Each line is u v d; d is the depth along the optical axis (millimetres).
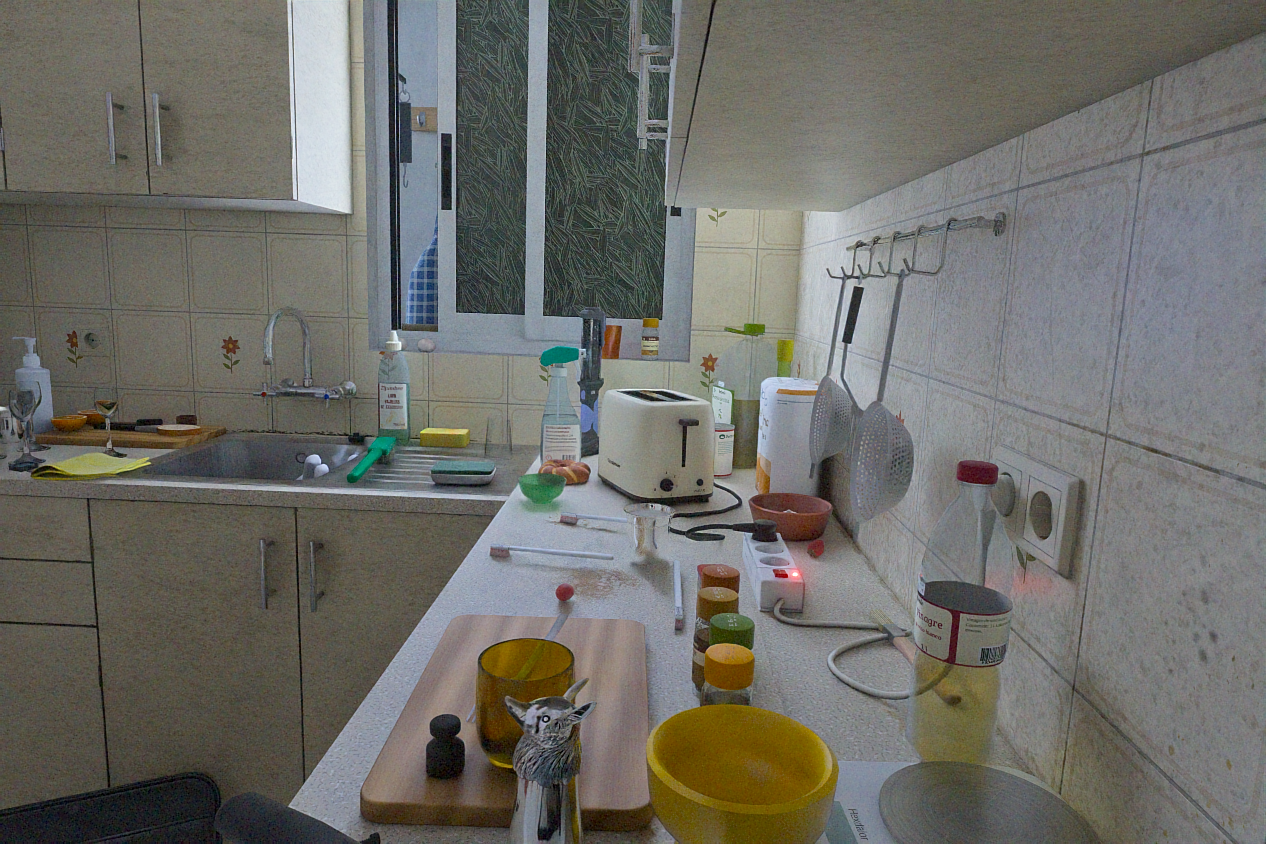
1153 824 529
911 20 459
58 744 1626
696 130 795
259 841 432
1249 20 441
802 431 1442
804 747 580
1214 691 477
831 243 1589
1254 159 462
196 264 2009
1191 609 500
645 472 1474
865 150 872
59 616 1582
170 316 2032
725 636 713
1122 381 583
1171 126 538
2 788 1647
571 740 512
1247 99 469
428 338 2093
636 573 1144
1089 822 603
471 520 1521
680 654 894
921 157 904
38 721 1620
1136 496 561
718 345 1993
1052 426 683
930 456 978
